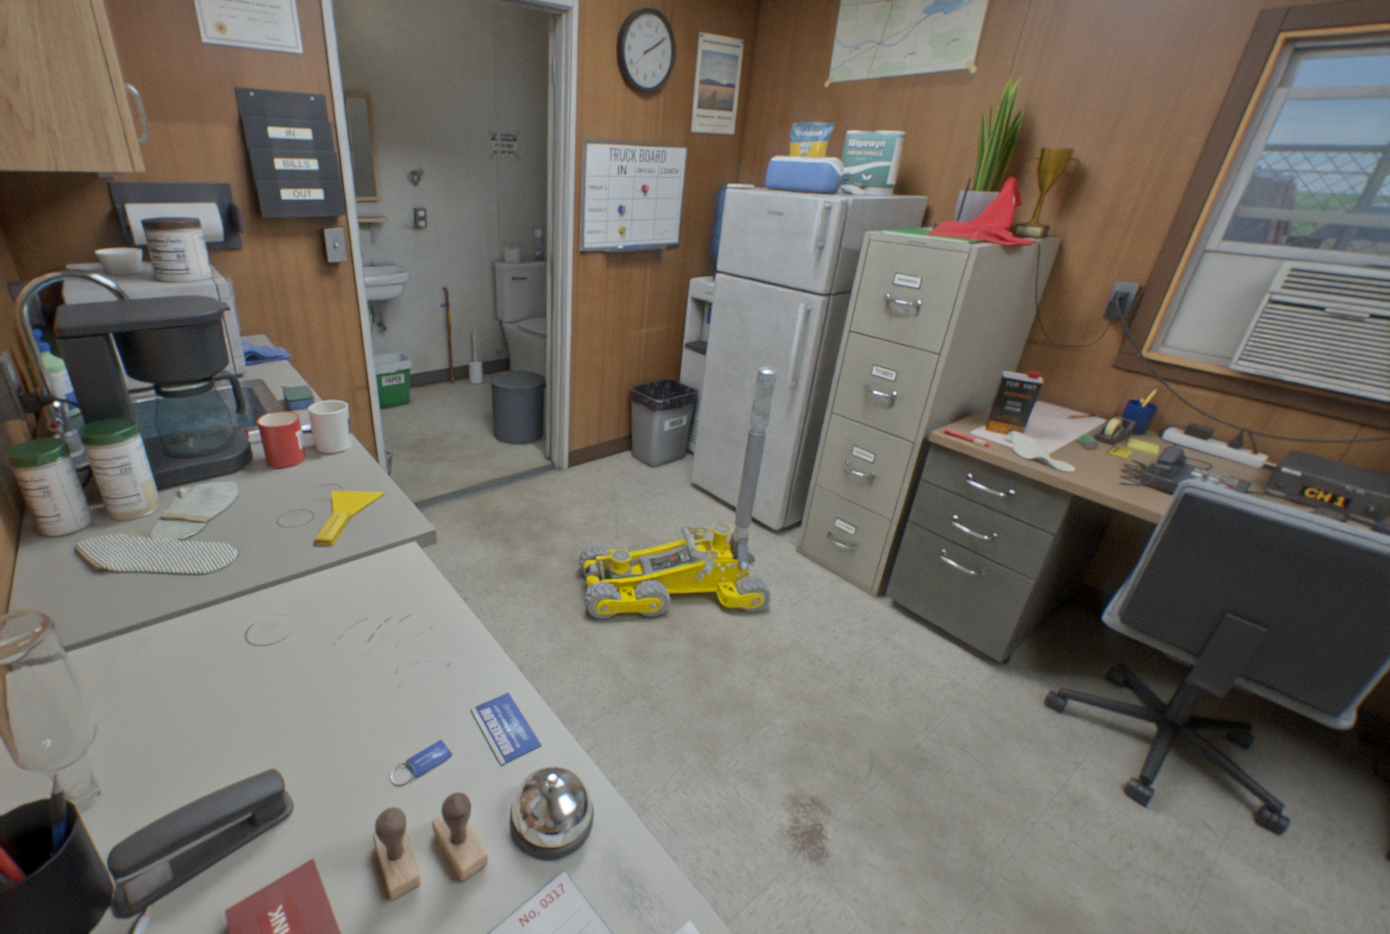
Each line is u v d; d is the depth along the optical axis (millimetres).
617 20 2565
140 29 1744
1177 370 2043
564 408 3156
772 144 3075
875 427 2271
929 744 1831
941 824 1610
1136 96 1982
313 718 731
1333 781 1769
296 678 785
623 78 2676
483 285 4390
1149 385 2119
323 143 2082
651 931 544
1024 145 2249
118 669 787
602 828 625
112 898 552
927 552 2192
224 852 583
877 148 2384
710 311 3283
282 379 1790
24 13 1099
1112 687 2061
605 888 574
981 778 1735
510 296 4345
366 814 629
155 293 1592
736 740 1819
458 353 4472
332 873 577
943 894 1455
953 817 1628
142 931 525
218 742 698
